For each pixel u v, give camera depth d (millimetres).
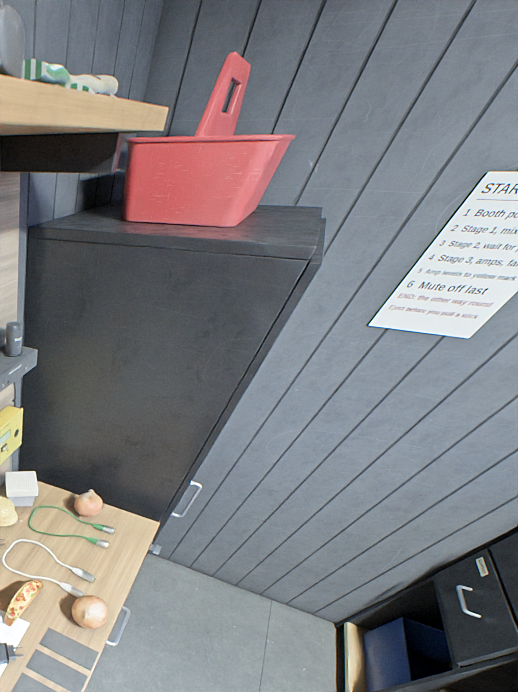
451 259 804
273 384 1148
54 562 902
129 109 385
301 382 1108
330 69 718
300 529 1458
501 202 724
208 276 611
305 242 547
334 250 884
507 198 718
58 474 1136
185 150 600
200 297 637
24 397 987
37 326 825
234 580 1841
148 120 434
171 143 601
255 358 662
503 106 660
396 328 921
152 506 1037
